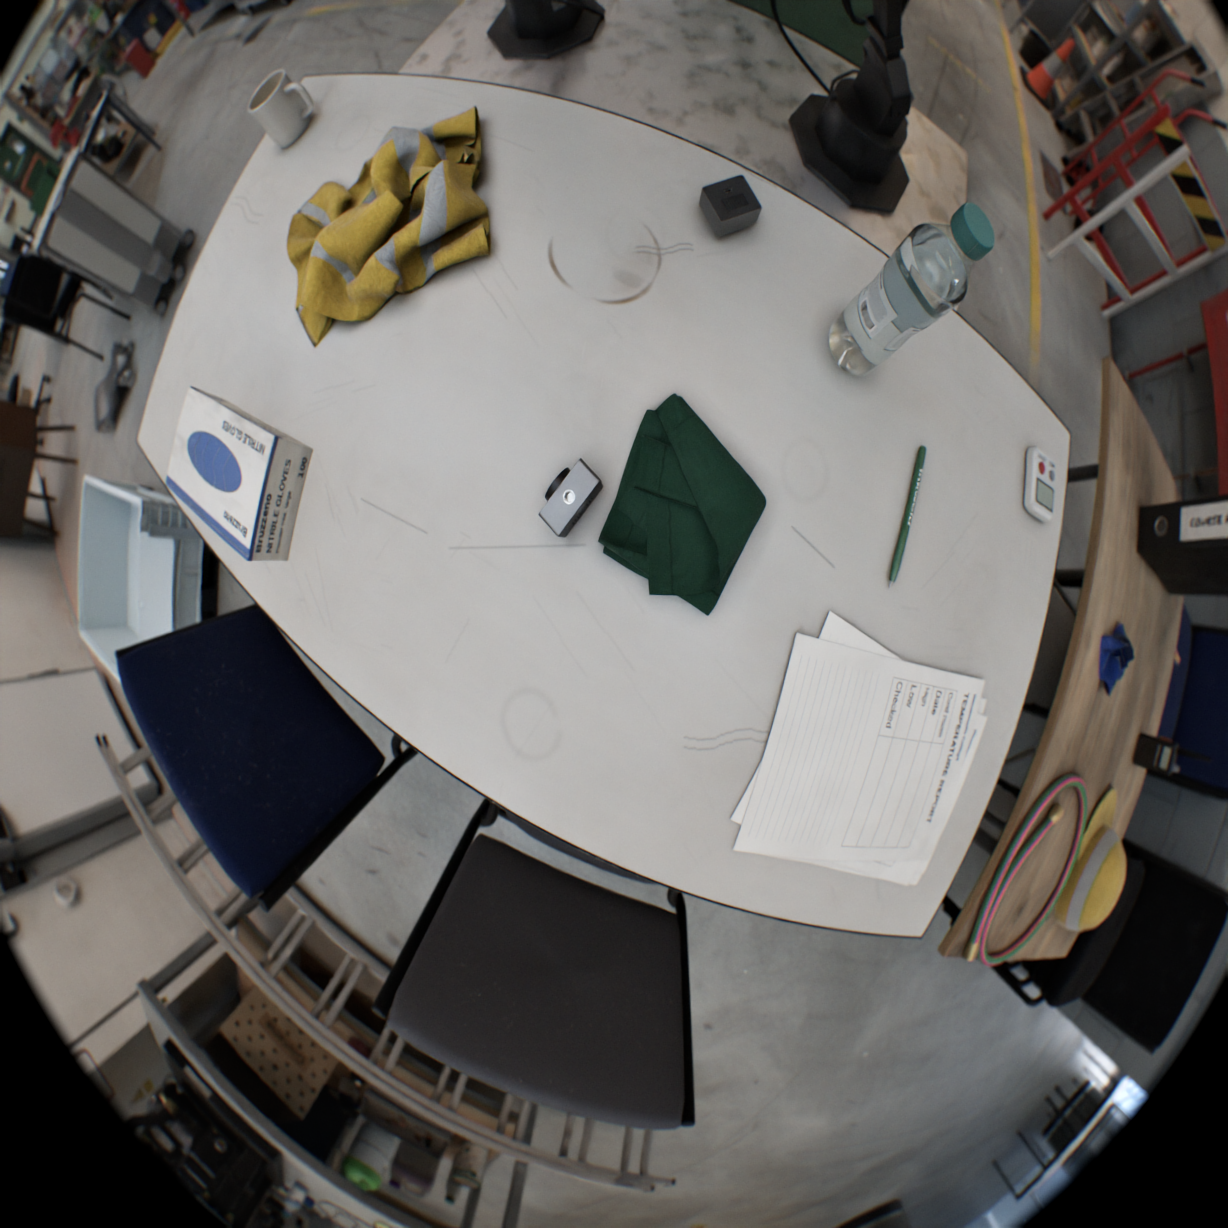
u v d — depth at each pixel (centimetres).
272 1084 40.2
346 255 38.0
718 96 50.5
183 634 44.6
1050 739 36.7
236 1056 46.0
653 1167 86.1
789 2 111.5
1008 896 34.4
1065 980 30.6
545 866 60.8
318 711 58.6
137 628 99.3
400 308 41.8
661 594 37.3
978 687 37.3
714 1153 87.0
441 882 50.1
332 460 40.5
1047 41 145.7
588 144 43.3
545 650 38.8
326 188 41.0
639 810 37.4
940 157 50.2
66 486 116.8
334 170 44.0
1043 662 107.0
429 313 41.7
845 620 38.7
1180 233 59.5
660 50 51.6
